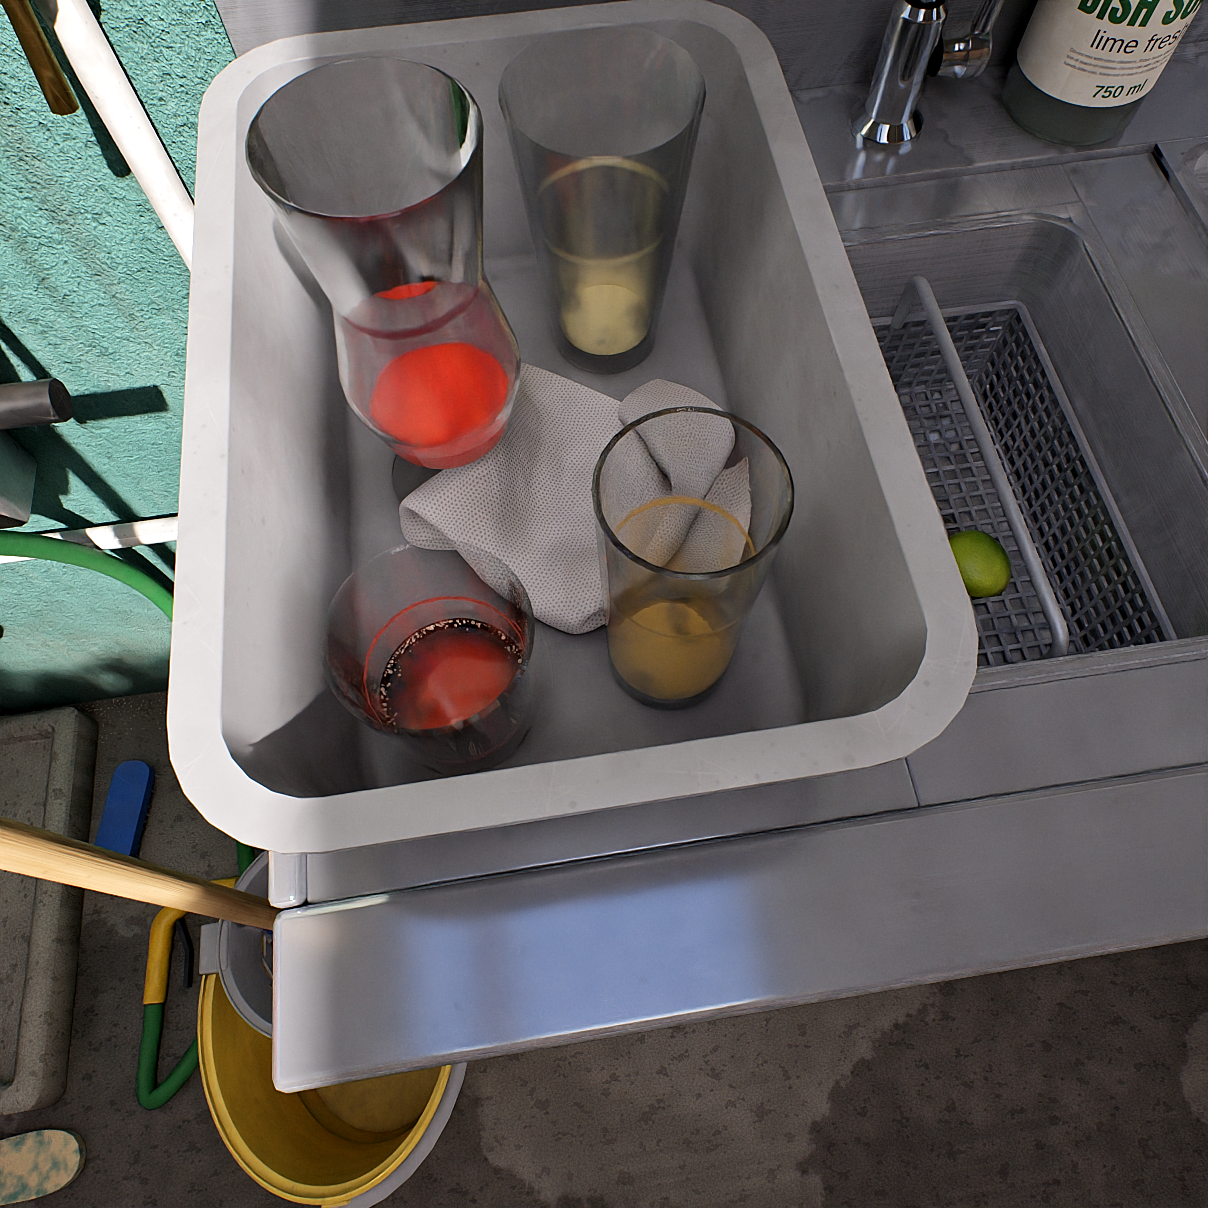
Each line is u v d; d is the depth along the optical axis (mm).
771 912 377
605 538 438
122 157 581
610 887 382
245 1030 1019
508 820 272
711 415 464
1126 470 531
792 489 405
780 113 402
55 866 486
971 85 593
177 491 916
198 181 388
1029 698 422
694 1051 1159
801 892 380
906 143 566
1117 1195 1091
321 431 439
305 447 412
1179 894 379
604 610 428
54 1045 1135
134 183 599
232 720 294
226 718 290
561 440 477
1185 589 496
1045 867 384
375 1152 1003
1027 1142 1114
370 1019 362
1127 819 392
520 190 496
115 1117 1136
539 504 454
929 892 380
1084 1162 1105
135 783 1273
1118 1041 1160
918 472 322
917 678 289
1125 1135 1117
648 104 465
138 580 973
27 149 567
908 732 282
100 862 523
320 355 460
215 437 332
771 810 401
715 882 383
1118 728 415
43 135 560
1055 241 558
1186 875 382
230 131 401
